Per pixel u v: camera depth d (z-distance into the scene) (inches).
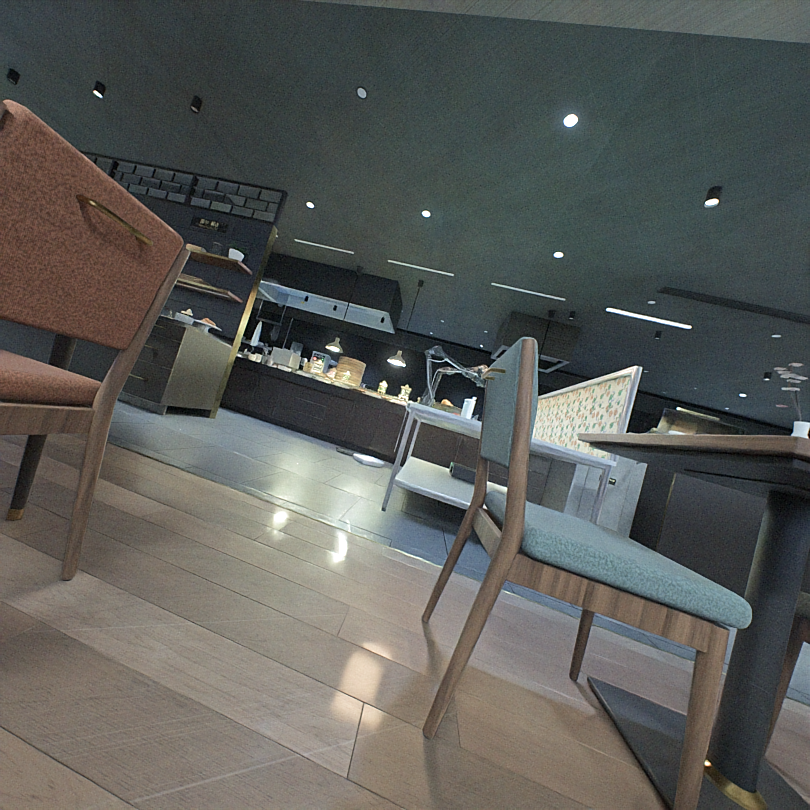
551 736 28.93
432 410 83.35
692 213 99.11
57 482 46.89
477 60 76.84
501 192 113.40
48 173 19.69
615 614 24.46
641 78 70.89
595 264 135.71
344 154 118.04
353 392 184.04
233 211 185.09
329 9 75.77
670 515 88.74
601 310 170.01
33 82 130.31
